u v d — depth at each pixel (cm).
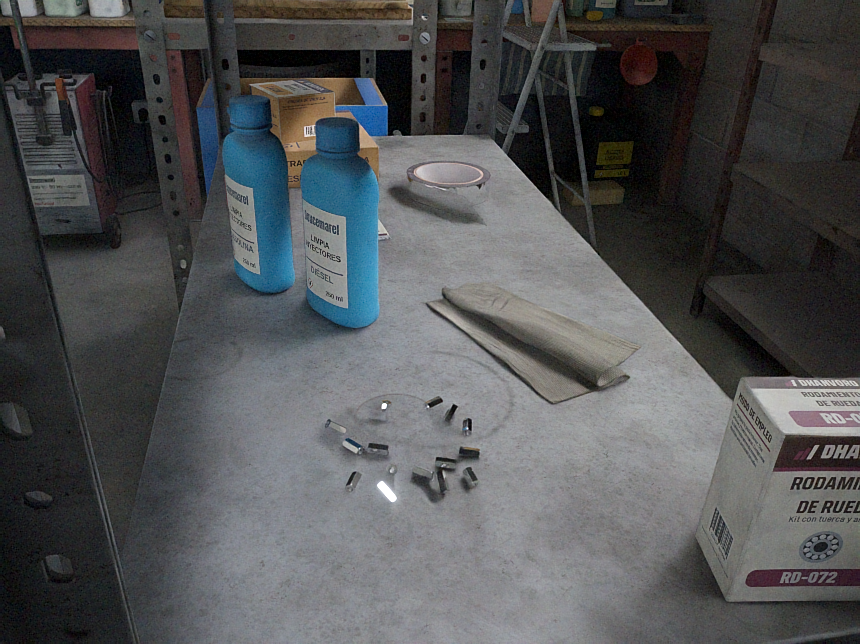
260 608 35.4
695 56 269.1
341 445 46.4
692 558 39.0
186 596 35.9
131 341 192.4
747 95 182.4
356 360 55.2
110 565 24.4
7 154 17.6
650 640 34.5
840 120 206.6
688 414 50.4
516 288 66.7
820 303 197.5
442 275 68.6
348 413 49.3
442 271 69.4
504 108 236.4
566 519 41.3
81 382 175.4
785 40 227.8
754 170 189.1
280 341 57.2
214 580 36.8
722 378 185.7
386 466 44.7
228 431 47.2
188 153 254.4
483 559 38.5
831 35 208.0
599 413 50.2
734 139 188.9
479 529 40.4
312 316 60.9
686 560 38.9
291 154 86.3
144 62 103.2
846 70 150.0
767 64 236.6
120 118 300.6
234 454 45.3
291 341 57.3
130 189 293.7
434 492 42.9
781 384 34.8
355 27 106.0
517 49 251.2
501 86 256.1
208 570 37.3
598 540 39.9
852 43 200.5
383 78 311.1
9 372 20.4
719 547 37.4
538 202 86.6
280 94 87.2
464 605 35.9
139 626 34.3
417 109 113.1
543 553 39.0
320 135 53.3
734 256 253.7
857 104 200.1
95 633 25.8
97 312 205.4
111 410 166.2
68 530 23.4
